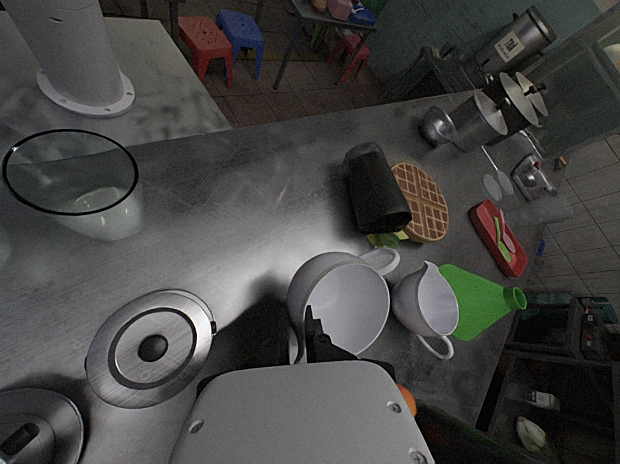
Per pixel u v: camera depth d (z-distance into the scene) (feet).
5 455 0.392
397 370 1.077
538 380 5.994
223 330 0.799
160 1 4.671
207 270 0.839
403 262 1.343
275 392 0.331
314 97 5.969
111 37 1.424
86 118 1.209
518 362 5.064
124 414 0.624
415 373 1.119
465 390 1.235
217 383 0.362
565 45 2.822
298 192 1.154
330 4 4.346
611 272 5.605
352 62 6.334
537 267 6.680
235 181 1.011
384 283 0.654
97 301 0.674
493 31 5.440
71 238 0.693
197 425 0.302
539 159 3.402
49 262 0.654
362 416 0.288
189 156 0.951
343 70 6.209
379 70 7.726
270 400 0.317
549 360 4.642
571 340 4.635
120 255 0.735
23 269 0.626
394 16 6.782
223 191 0.970
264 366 0.423
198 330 0.570
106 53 1.064
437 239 1.368
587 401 5.076
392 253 0.694
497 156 2.714
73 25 0.892
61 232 0.687
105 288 0.691
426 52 5.343
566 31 4.692
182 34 3.713
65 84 1.085
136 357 0.511
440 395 1.146
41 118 1.118
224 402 0.322
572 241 5.896
